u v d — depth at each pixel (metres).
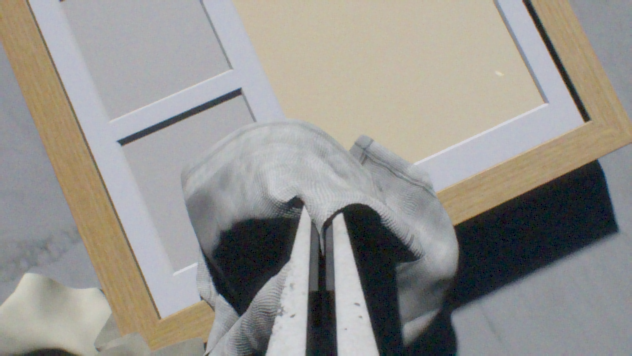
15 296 0.186
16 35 0.199
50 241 0.221
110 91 0.203
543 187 0.231
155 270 0.195
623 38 0.240
